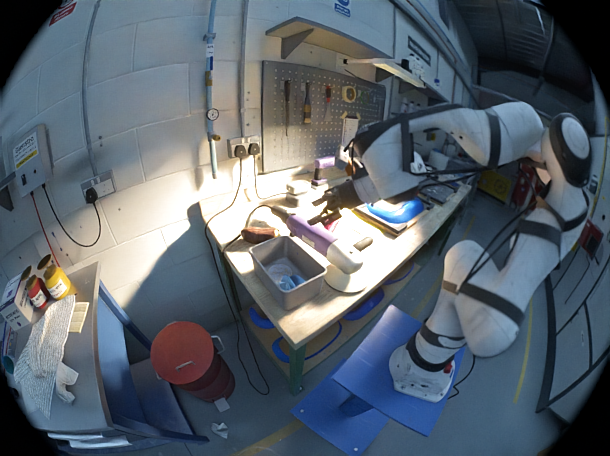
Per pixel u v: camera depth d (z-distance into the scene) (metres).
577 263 0.757
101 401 0.198
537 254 0.171
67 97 0.260
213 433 0.713
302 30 0.577
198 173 0.804
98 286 0.505
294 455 0.659
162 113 0.581
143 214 0.713
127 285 0.770
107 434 0.180
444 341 0.318
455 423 0.663
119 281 0.732
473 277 0.270
